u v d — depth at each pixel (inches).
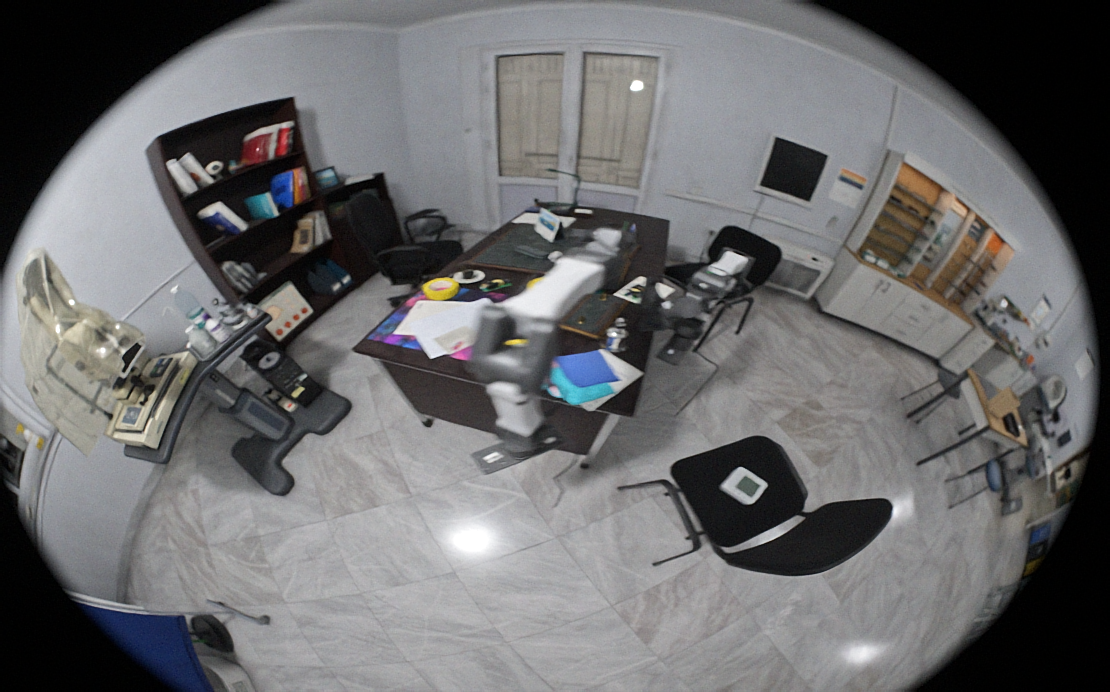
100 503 21.27
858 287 74.45
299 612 31.33
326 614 32.45
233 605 27.49
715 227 93.09
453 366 35.21
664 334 80.63
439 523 48.10
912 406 63.92
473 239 117.74
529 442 24.14
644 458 57.40
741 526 31.56
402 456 56.60
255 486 48.51
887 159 37.97
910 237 56.77
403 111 72.64
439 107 70.79
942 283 61.11
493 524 48.52
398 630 32.74
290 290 72.10
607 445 59.35
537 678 27.27
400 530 46.58
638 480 54.36
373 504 49.51
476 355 15.89
